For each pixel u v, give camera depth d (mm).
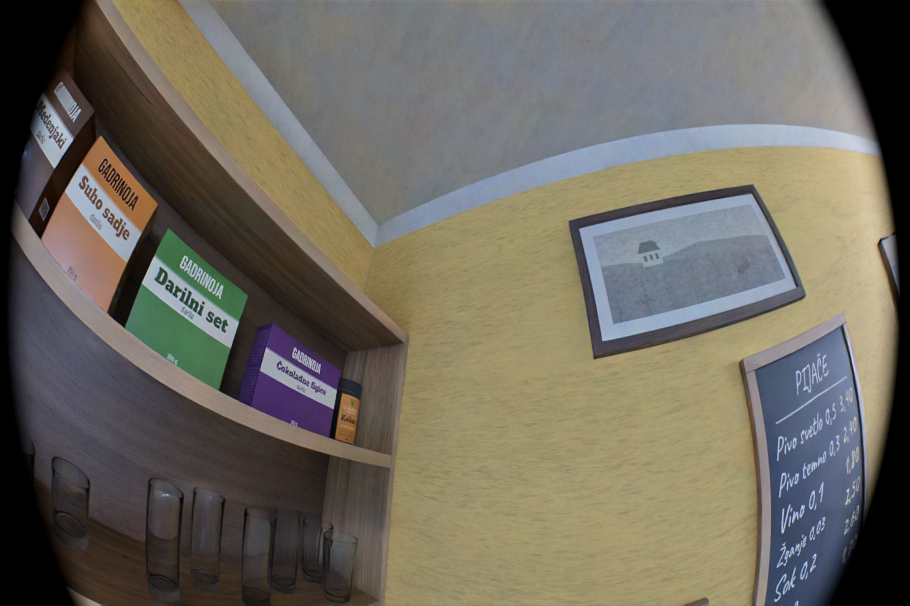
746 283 328
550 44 458
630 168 602
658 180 543
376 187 832
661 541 275
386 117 643
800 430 156
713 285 376
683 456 314
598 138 619
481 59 513
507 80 546
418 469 547
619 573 288
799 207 252
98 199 113
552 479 420
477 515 450
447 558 433
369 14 427
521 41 466
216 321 324
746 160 398
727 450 265
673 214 480
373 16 432
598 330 473
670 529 275
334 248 803
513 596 350
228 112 441
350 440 567
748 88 302
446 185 816
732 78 317
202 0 251
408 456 572
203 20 287
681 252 440
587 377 466
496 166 747
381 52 503
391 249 935
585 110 567
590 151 644
